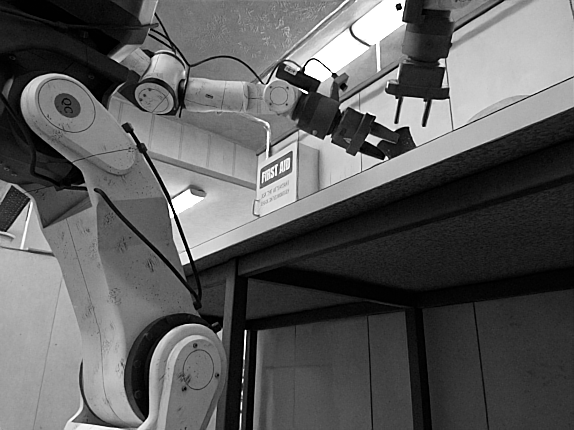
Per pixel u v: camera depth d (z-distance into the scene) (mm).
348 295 1272
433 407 1380
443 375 1379
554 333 1169
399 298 1391
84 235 587
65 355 2753
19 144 541
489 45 1529
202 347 597
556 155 559
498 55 1493
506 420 1209
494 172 618
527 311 1234
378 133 987
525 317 1234
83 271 604
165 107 996
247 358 2036
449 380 1361
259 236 939
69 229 607
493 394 1252
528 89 1383
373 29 3430
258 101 1068
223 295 1554
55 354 2723
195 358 586
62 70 652
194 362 584
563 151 554
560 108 509
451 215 670
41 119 526
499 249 987
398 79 948
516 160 598
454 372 1354
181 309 642
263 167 2222
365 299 1317
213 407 600
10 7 549
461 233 894
